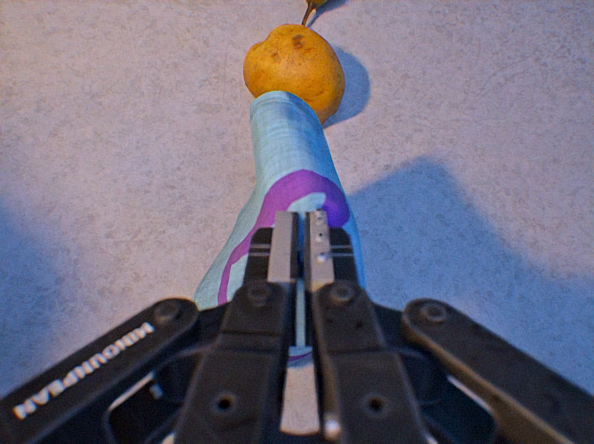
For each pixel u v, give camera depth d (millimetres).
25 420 64
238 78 382
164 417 86
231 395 62
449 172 384
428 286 352
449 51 423
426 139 391
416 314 85
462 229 371
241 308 86
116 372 72
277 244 110
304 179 138
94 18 379
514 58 431
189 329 82
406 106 398
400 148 385
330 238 120
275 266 101
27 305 307
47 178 334
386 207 367
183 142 358
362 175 372
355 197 365
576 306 365
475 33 433
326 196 134
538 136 409
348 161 374
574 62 441
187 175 350
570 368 349
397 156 382
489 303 355
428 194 375
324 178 145
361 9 422
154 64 375
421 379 84
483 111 408
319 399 90
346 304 87
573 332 358
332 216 134
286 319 91
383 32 418
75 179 337
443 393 89
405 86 404
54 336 304
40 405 67
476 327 81
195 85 374
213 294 218
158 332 80
